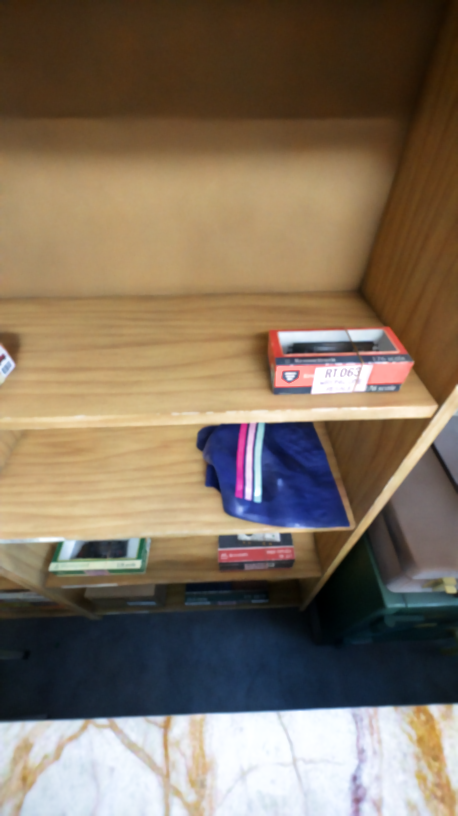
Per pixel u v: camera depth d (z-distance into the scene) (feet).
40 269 1.628
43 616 3.630
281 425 2.490
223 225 1.506
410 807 1.190
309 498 2.011
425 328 1.194
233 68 1.129
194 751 1.293
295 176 1.373
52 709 3.280
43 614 3.600
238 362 1.312
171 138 1.264
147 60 1.107
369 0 1.028
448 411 1.132
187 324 1.526
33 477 2.193
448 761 1.271
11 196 1.389
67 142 1.262
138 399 1.158
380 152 1.321
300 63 1.126
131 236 1.527
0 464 2.238
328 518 1.939
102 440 2.422
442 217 1.082
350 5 1.034
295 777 1.243
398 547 1.744
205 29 1.060
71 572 2.668
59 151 1.282
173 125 1.236
